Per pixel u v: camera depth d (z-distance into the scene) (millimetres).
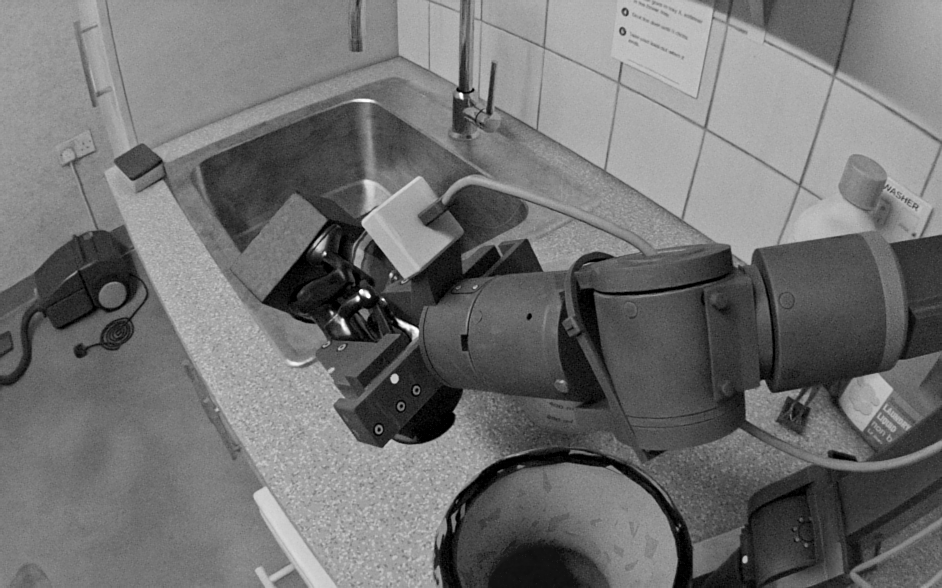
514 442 611
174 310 728
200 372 661
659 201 899
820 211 575
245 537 1414
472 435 617
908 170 552
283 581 1336
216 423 934
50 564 1258
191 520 1431
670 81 782
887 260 194
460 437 615
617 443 610
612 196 917
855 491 329
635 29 786
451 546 288
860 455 582
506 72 1042
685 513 548
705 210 835
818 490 359
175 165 966
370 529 537
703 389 215
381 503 558
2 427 1555
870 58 535
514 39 988
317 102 1113
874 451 583
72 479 1467
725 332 210
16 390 1670
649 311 216
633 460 595
